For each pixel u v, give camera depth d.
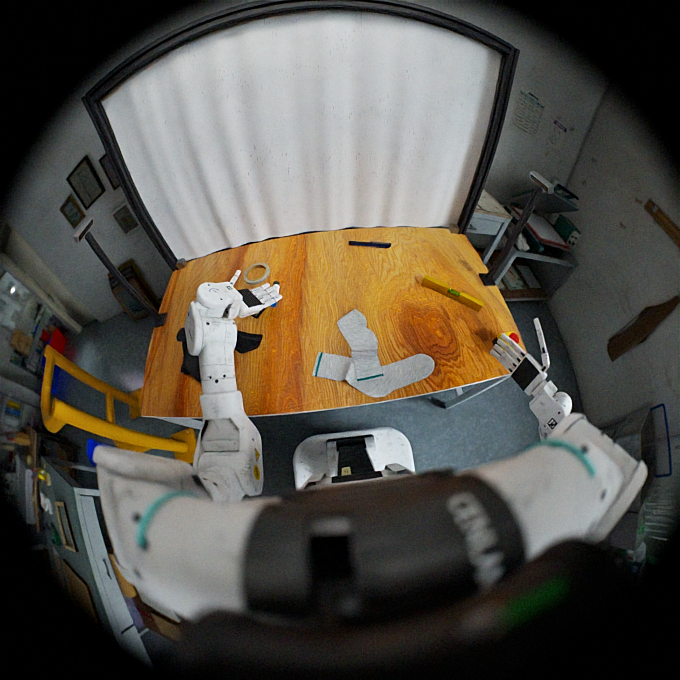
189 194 0.566
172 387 0.591
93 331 1.601
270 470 1.159
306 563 0.055
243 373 0.619
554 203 0.850
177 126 0.283
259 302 0.593
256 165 0.560
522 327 1.582
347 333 0.671
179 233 0.701
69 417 0.285
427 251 0.837
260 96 0.309
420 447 1.222
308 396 0.593
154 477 0.109
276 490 1.107
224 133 0.398
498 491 0.071
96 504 0.672
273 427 1.274
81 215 0.482
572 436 0.086
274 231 0.851
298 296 0.734
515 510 0.060
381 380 0.610
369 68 0.257
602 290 0.922
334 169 0.631
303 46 0.151
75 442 0.920
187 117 0.268
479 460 1.162
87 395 1.226
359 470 0.541
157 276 1.487
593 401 1.094
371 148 0.564
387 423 1.290
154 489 0.085
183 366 0.604
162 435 1.191
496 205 0.927
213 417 0.364
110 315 1.636
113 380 1.341
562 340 1.531
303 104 0.380
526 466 0.084
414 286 0.754
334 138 0.516
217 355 0.393
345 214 0.831
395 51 0.178
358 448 0.777
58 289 0.833
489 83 0.211
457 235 0.900
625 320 0.690
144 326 1.597
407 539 0.061
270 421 1.289
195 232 0.727
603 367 0.991
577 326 1.316
